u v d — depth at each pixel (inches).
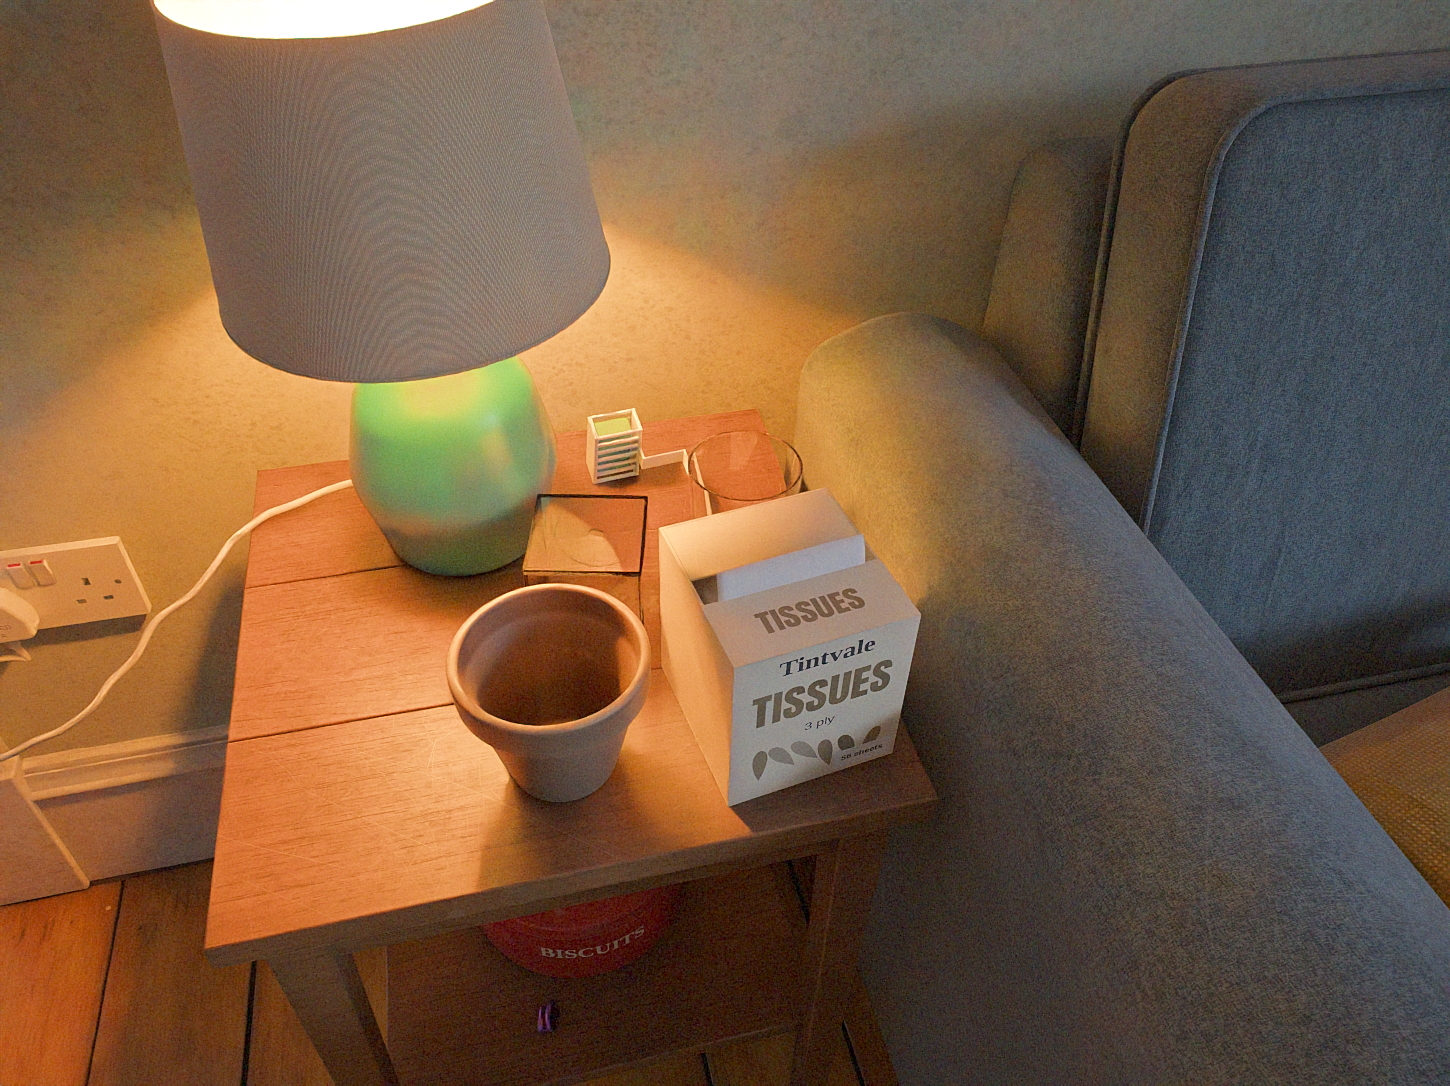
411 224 21.94
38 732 42.38
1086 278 32.78
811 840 25.91
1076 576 26.27
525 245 23.48
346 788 25.92
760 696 23.42
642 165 33.17
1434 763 26.76
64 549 36.84
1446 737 27.44
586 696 26.89
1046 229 33.03
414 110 20.88
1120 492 32.35
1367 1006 18.62
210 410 35.12
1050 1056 24.49
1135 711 23.38
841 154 34.50
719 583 23.60
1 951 45.43
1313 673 36.03
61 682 41.03
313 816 25.34
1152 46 34.66
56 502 36.00
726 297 36.91
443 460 27.96
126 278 31.76
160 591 39.35
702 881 39.55
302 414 36.00
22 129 28.64
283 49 19.92
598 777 25.26
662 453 35.86
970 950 28.30
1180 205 27.95
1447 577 34.97
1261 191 27.17
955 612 26.95
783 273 36.83
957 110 34.47
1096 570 26.43
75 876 46.67
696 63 31.57
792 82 32.61
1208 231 27.73
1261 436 30.73
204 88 20.94
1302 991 19.00
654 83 31.65
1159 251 28.90
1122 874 21.39
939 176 35.84
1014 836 24.59
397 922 23.98
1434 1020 18.46
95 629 39.78
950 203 36.61
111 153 29.50
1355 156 27.30
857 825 25.96
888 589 24.27
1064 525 27.65
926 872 30.73
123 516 36.95
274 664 28.75
